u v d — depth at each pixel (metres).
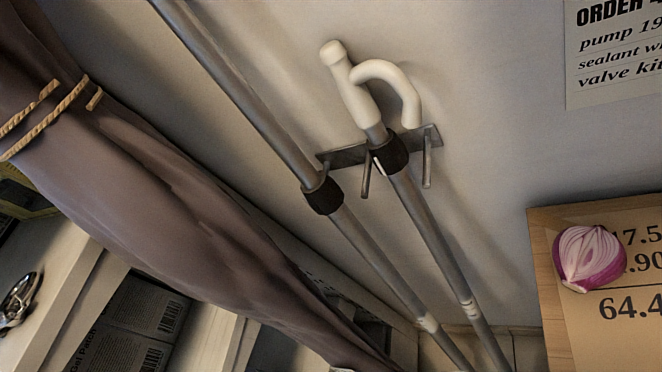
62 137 0.302
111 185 0.320
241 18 0.350
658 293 0.382
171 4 0.283
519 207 0.538
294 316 0.514
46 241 0.520
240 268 0.415
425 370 1.196
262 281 0.437
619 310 0.392
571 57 0.323
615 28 0.295
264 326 0.980
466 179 0.504
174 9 0.285
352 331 0.646
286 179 0.587
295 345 0.894
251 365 0.932
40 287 0.439
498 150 0.443
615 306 0.396
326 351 0.622
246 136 0.509
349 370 0.645
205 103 0.465
